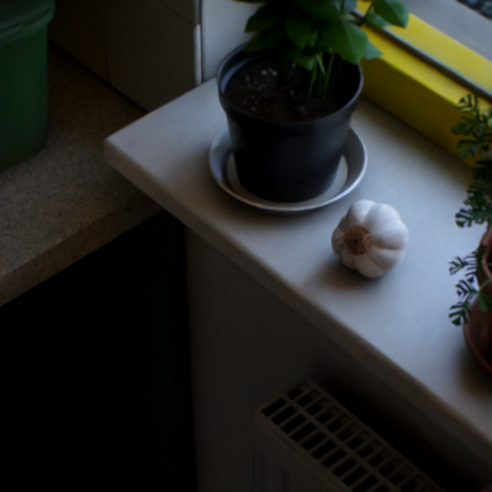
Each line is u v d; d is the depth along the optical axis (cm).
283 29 112.3
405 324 114.4
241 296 152.8
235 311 155.7
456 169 126.3
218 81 118.6
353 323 114.6
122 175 140.5
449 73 126.0
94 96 148.8
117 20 141.2
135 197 138.5
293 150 117.8
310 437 138.5
